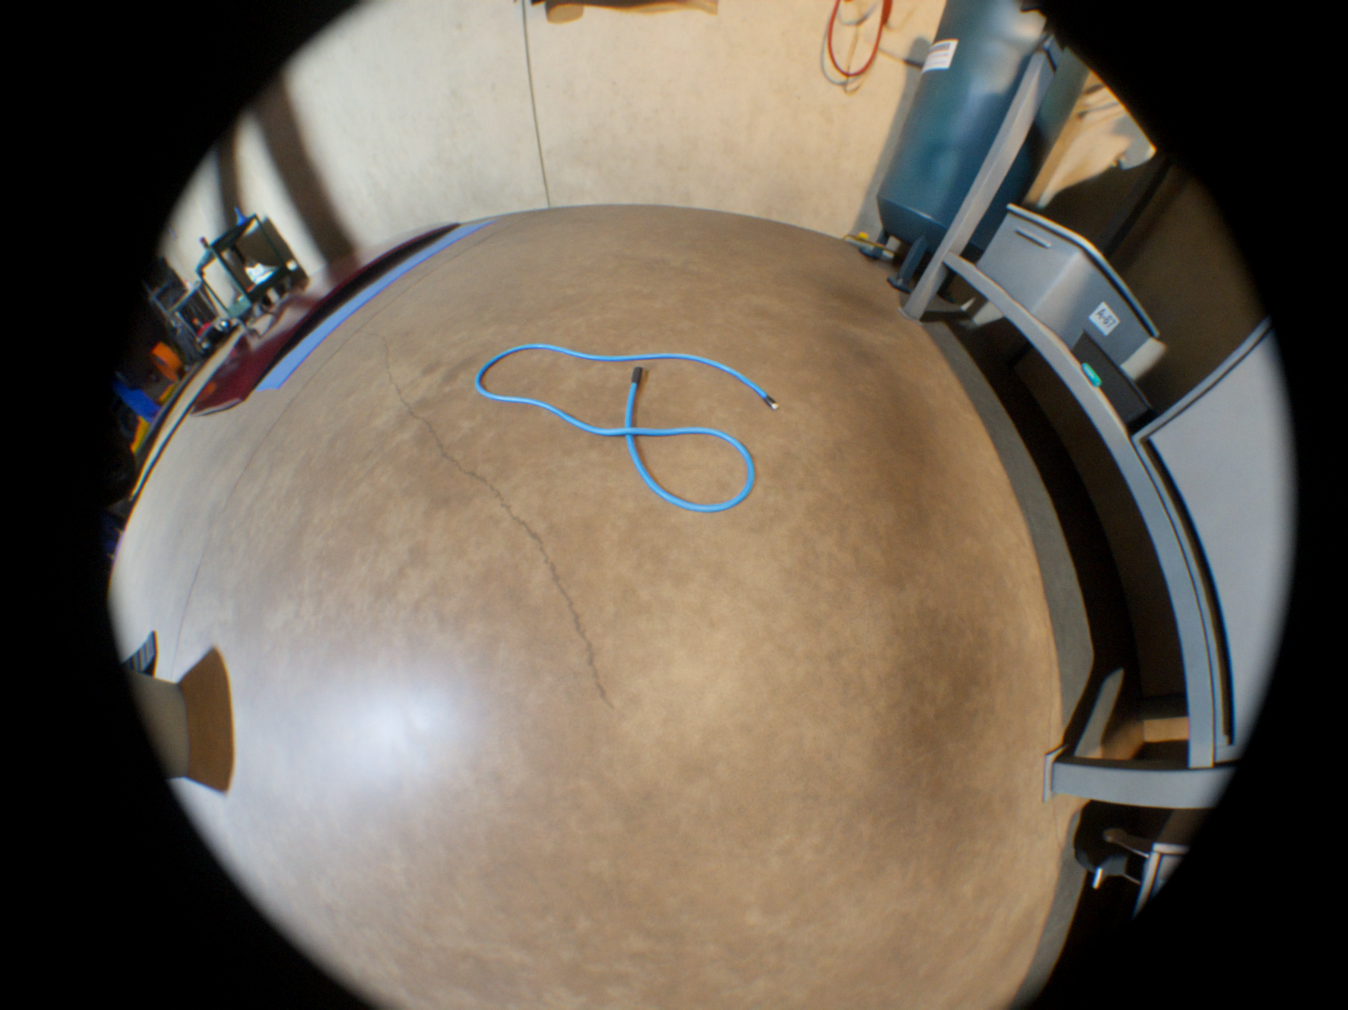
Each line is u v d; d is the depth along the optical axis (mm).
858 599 266
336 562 213
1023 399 570
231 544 166
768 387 401
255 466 241
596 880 127
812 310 557
